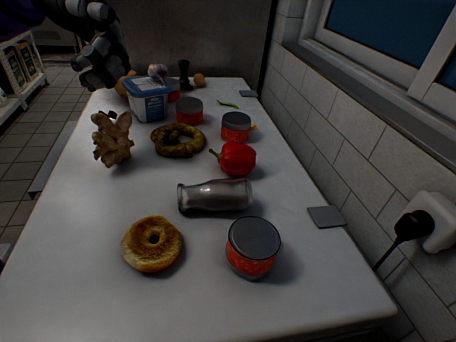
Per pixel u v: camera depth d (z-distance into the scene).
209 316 0.355
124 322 0.341
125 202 0.505
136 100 0.696
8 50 2.319
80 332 0.329
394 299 0.561
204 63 1.132
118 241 0.436
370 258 0.624
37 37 3.520
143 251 0.391
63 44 3.638
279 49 1.059
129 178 0.560
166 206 0.505
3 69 2.247
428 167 0.470
